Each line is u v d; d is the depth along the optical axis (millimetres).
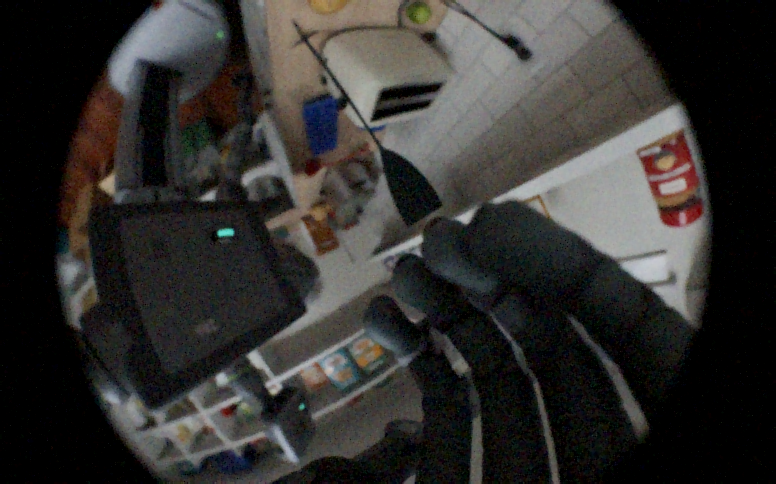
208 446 743
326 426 1255
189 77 496
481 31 299
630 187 215
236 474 744
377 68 295
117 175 229
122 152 238
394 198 281
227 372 248
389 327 66
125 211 149
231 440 815
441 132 598
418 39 341
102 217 112
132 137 264
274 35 238
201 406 807
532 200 287
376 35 309
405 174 237
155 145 339
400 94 376
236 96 963
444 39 384
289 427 237
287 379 1180
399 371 1555
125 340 102
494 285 51
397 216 1153
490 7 239
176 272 204
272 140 1242
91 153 362
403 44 321
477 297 55
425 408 65
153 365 121
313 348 1323
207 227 282
